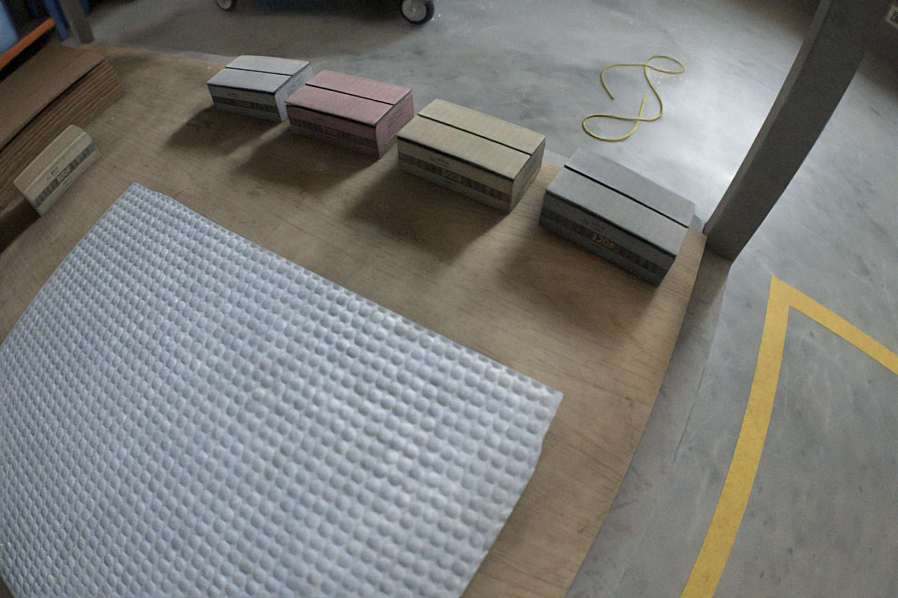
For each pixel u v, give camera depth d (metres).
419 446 0.295
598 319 0.363
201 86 0.556
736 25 1.131
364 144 0.445
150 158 0.477
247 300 0.350
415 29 0.971
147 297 0.362
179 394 0.308
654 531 0.443
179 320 0.343
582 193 0.370
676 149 0.755
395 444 0.301
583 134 0.763
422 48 0.918
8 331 0.352
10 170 0.440
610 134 0.766
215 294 0.353
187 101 0.537
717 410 0.512
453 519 0.271
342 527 0.267
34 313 0.343
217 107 0.512
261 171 0.452
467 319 0.363
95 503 0.260
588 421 0.321
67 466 0.272
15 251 0.411
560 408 0.327
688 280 0.384
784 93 0.272
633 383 0.336
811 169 0.761
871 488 0.439
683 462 0.481
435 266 0.388
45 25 1.146
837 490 0.445
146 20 1.193
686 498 0.460
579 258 0.394
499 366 0.343
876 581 0.370
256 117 0.502
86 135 0.451
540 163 0.432
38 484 0.263
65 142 0.442
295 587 0.245
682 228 0.353
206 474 0.282
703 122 0.807
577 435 0.316
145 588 0.233
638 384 0.335
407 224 0.411
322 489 0.279
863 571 0.382
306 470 0.285
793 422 0.498
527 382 0.317
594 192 0.371
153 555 0.249
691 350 0.367
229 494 0.274
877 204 0.726
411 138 0.404
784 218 0.680
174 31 1.089
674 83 0.879
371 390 0.314
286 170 0.451
